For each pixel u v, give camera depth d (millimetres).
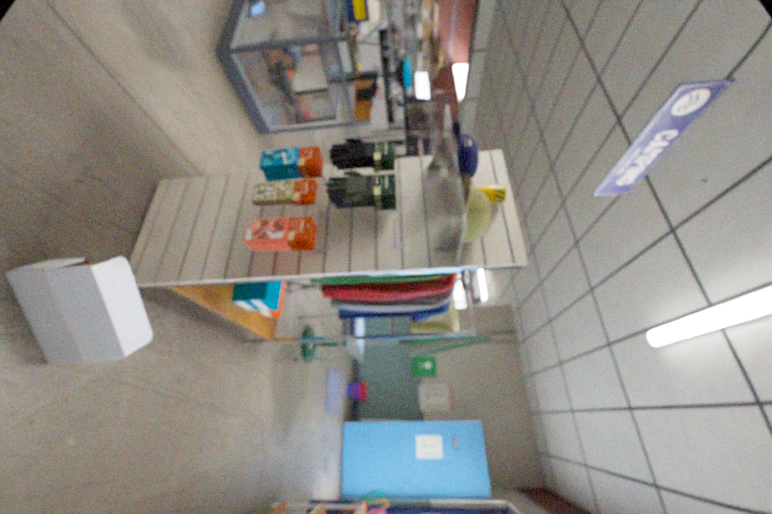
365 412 5729
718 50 1943
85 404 1124
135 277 1252
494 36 6375
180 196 1419
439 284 1476
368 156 1179
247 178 1432
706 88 1480
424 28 12293
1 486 878
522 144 5183
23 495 932
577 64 3463
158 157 1512
